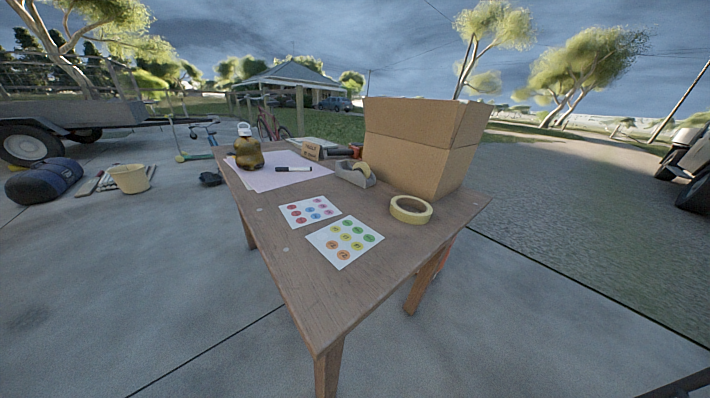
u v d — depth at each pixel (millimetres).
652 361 747
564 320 917
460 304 978
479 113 441
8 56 29705
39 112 2151
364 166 559
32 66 31461
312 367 708
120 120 2628
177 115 7654
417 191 528
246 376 669
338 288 258
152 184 2012
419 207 468
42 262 1018
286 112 14002
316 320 218
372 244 342
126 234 1285
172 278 1006
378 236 364
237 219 1536
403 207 476
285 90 3519
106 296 883
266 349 750
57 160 1839
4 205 1483
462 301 995
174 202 1708
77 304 834
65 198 1648
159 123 3149
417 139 480
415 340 813
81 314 798
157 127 5344
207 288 971
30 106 2087
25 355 643
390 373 704
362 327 851
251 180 568
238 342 764
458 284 1093
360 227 386
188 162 2722
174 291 940
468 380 693
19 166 2144
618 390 661
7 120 2015
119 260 1083
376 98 521
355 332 830
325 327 212
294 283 260
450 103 376
